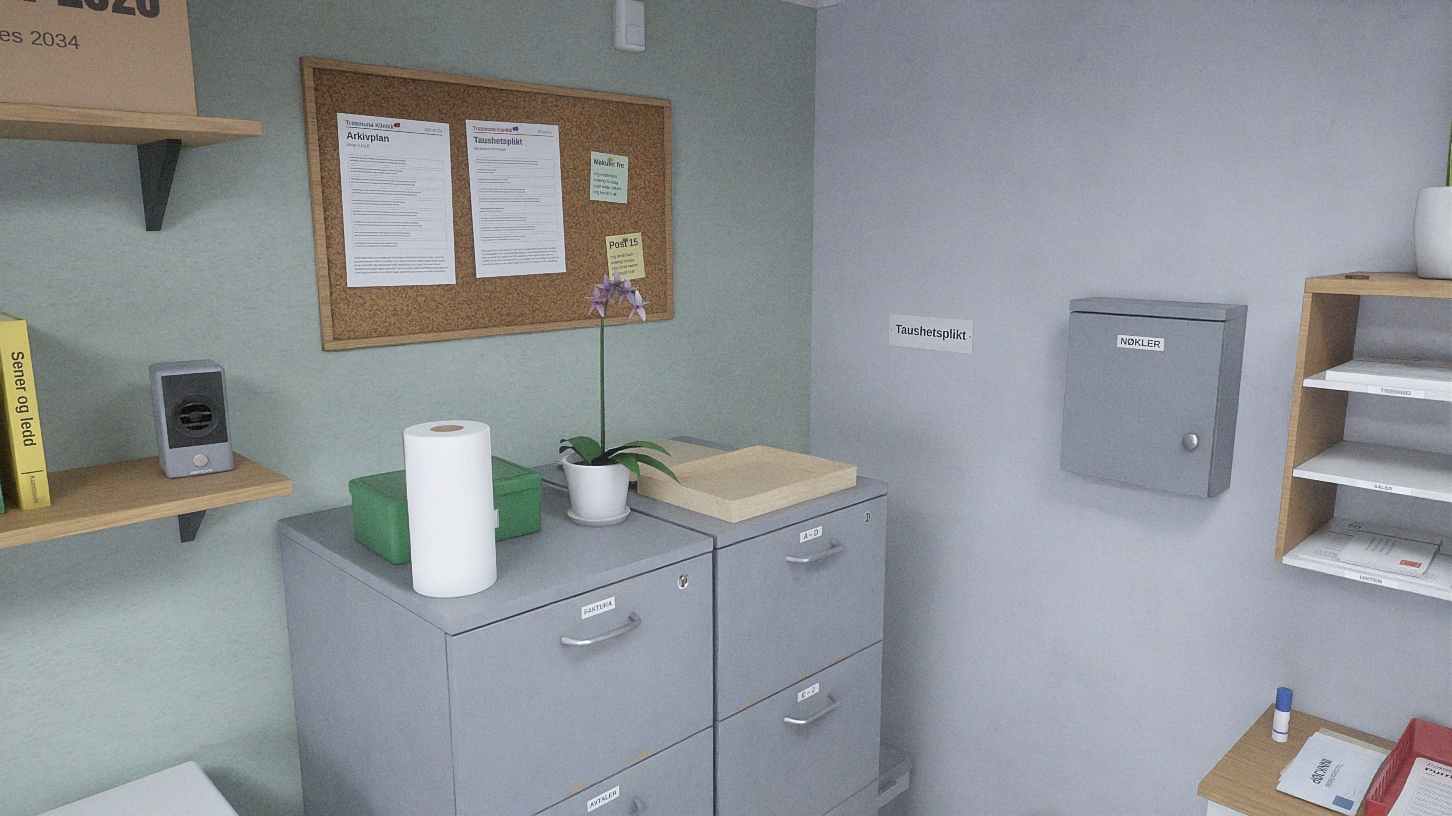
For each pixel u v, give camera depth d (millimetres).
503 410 1956
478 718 1281
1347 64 1659
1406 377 1417
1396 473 1494
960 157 2216
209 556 1593
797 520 1702
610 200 2062
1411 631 1700
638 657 1473
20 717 1435
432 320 1811
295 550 1607
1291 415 1512
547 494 1803
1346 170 1680
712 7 2208
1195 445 1781
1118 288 1994
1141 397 1868
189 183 1500
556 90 1927
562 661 1369
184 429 1371
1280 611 1850
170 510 1268
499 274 1893
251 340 1595
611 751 1459
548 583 1356
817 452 2649
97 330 1439
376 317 1733
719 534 1570
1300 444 1535
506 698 1309
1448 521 1632
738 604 1620
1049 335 2116
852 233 2466
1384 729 1750
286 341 1635
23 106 1103
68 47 1134
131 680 1534
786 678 1739
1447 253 1405
